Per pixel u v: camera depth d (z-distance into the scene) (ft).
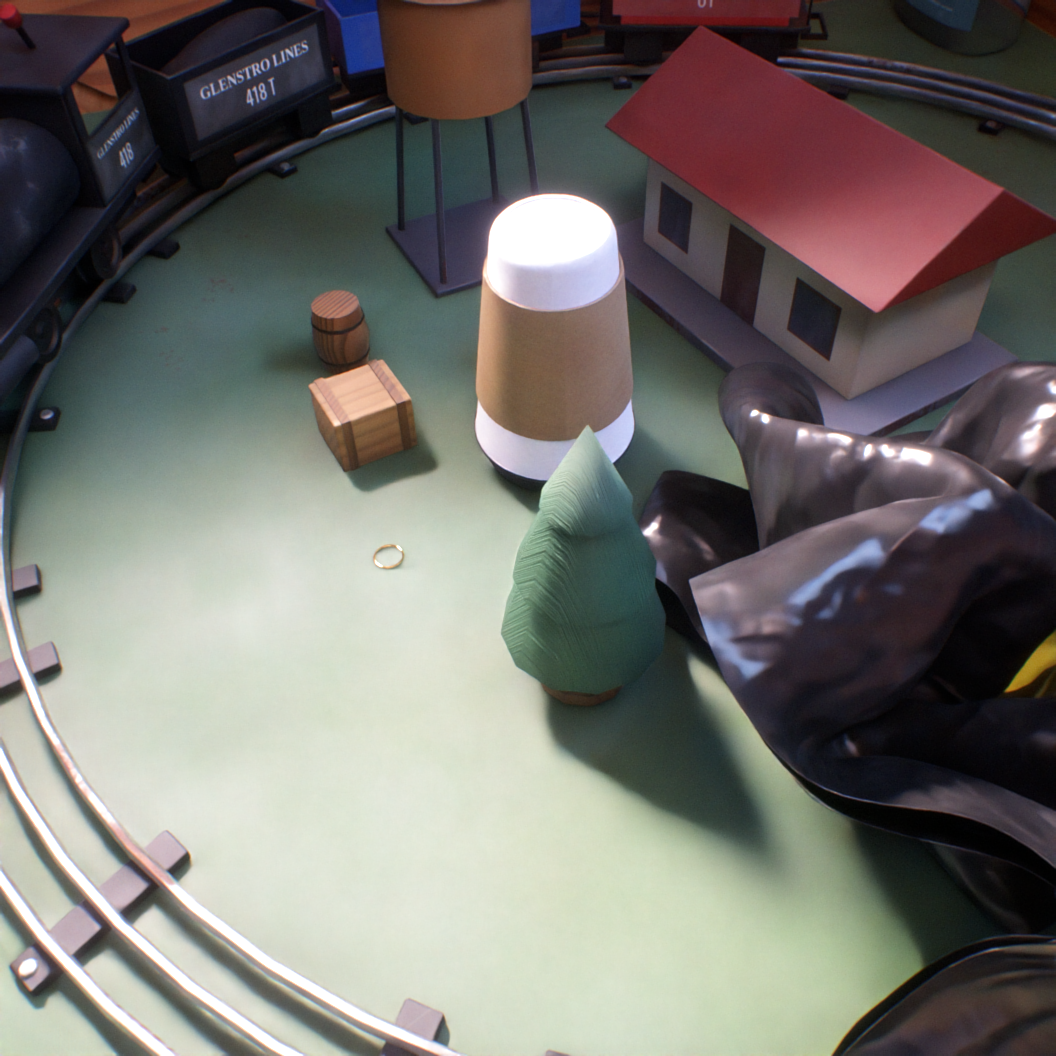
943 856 0.990
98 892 0.986
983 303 1.646
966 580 0.883
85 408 1.522
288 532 1.344
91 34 1.562
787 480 1.052
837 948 0.969
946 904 0.994
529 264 1.137
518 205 1.199
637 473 1.403
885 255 1.293
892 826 0.820
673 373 1.545
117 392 1.545
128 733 1.144
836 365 1.452
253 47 1.772
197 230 1.846
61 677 1.197
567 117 2.106
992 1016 0.805
